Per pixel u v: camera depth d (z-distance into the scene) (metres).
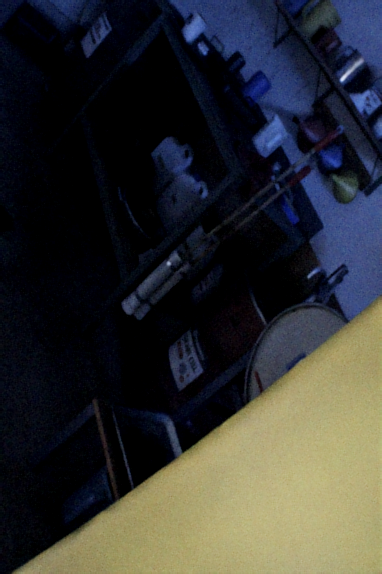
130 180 2.396
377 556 0.366
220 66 2.260
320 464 0.410
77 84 2.640
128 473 1.308
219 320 1.885
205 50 2.164
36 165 2.430
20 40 2.896
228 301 1.892
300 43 2.495
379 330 0.404
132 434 1.435
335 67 2.331
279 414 0.440
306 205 2.207
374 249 2.017
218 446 0.468
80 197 2.645
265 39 2.647
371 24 2.255
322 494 0.403
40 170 2.439
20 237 2.046
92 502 1.366
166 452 1.525
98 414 1.372
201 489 0.468
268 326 1.430
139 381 2.064
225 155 1.819
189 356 1.926
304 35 2.217
